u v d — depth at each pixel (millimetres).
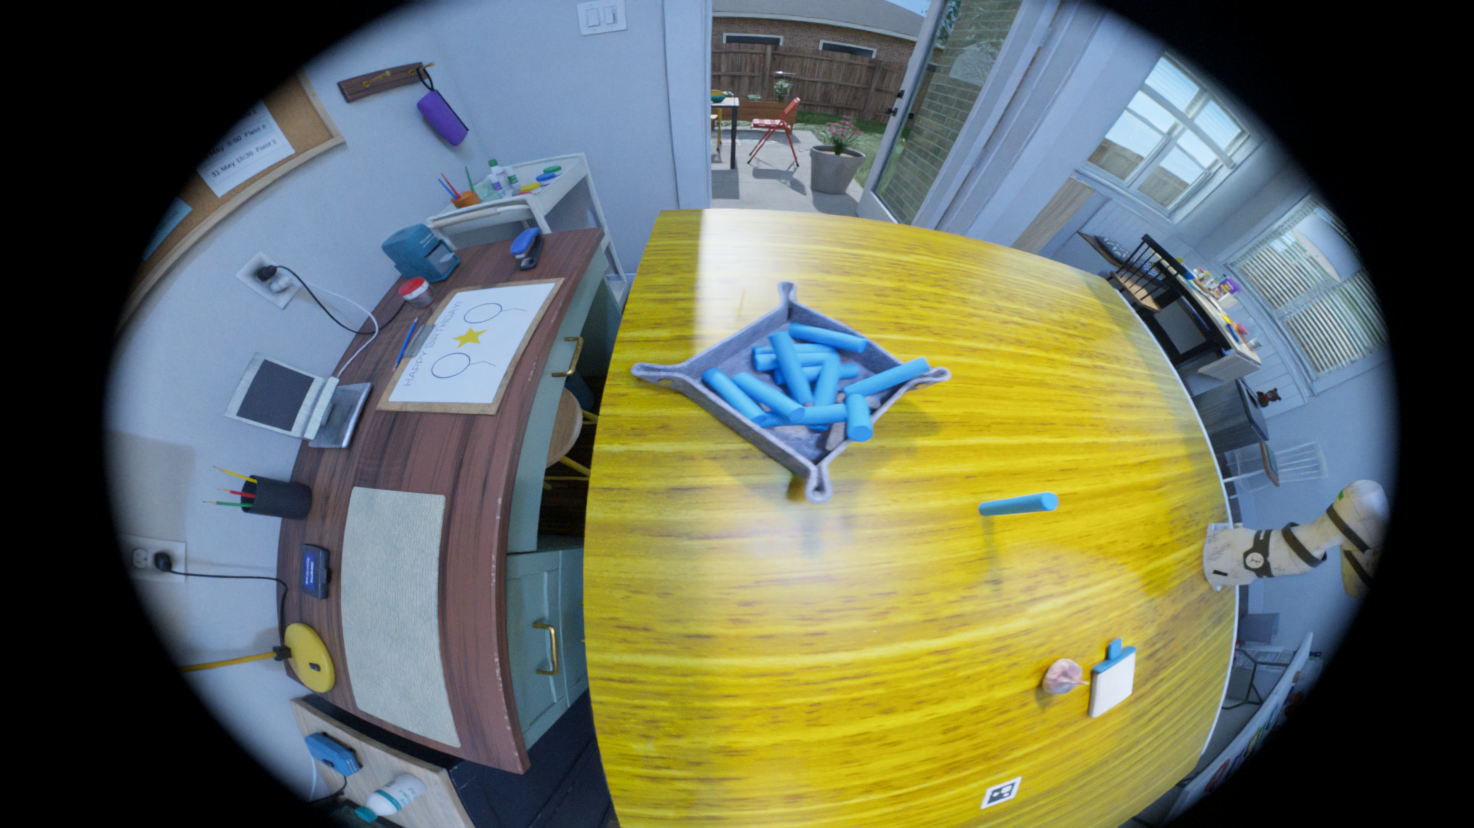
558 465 1100
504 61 294
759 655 269
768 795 186
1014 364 445
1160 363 517
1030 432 394
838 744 222
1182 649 235
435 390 392
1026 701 235
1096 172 1079
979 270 555
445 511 329
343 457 339
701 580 300
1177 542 326
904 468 361
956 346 448
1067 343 487
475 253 548
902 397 401
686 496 334
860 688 255
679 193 923
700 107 583
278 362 249
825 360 360
